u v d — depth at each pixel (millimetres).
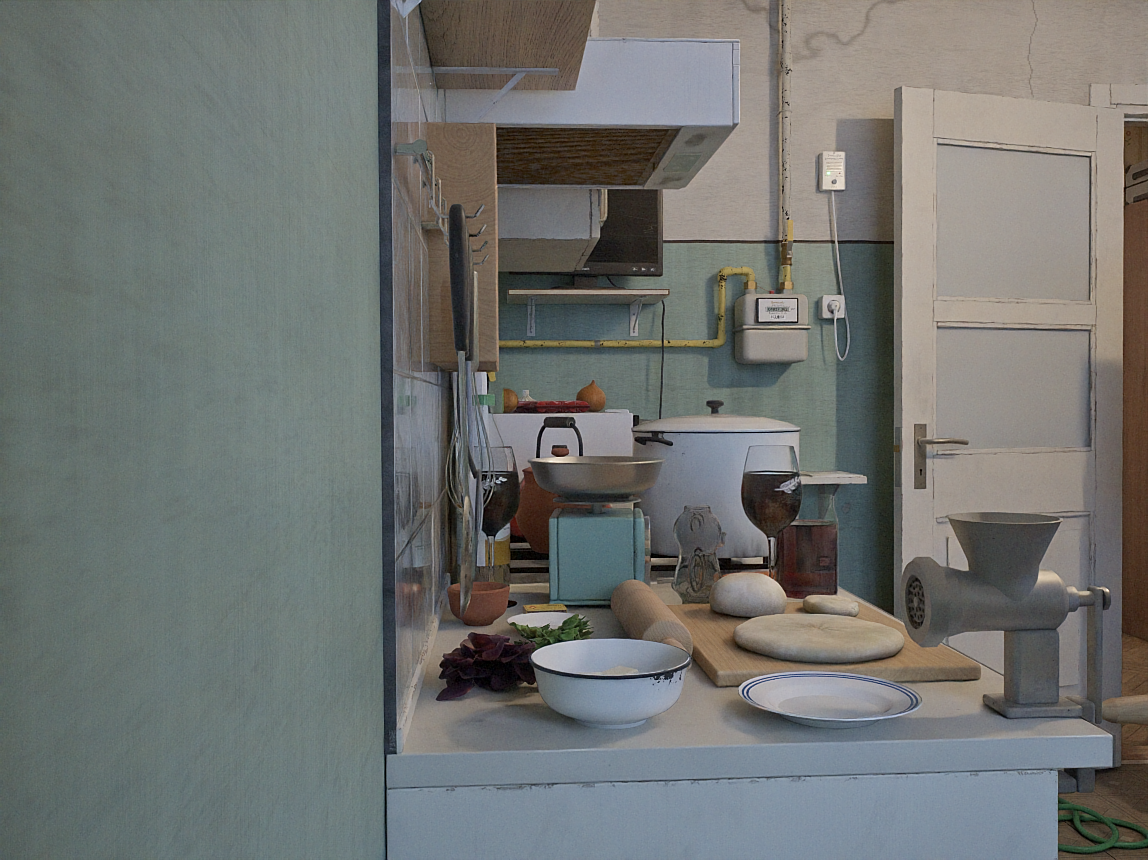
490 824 869
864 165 3306
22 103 217
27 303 219
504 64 1510
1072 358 3265
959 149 3121
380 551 846
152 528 296
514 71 1529
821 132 3295
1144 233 5104
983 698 994
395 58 885
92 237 254
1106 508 3293
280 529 466
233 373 386
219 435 366
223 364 372
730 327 3288
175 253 318
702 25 3265
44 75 228
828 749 886
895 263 3073
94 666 253
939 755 892
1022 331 3203
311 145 549
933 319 3081
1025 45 3332
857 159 3304
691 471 1703
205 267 350
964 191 3129
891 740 891
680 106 1681
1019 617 947
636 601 1241
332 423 611
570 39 1409
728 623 1291
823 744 886
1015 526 924
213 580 357
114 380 267
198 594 340
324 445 583
